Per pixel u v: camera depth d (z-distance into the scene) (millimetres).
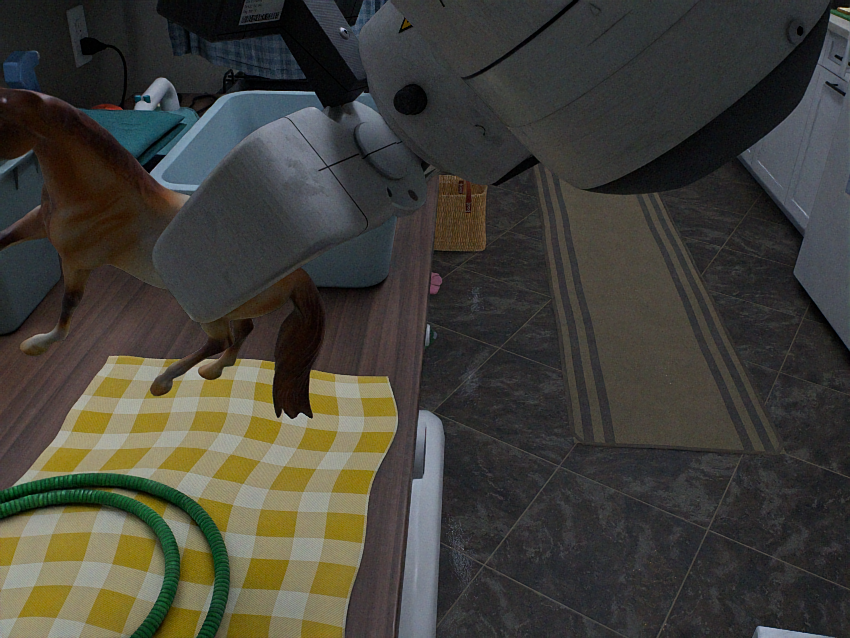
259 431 676
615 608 1708
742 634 1651
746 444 2184
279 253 281
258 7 311
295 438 669
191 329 815
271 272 284
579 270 3058
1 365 751
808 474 2086
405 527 588
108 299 864
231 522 585
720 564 1817
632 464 2112
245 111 1121
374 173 324
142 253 371
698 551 1851
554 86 191
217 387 729
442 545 1856
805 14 181
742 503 1990
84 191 347
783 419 2289
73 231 354
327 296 879
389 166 350
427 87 289
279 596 528
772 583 1769
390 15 299
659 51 177
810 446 2185
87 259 366
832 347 2629
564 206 3592
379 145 353
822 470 2100
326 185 293
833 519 1943
